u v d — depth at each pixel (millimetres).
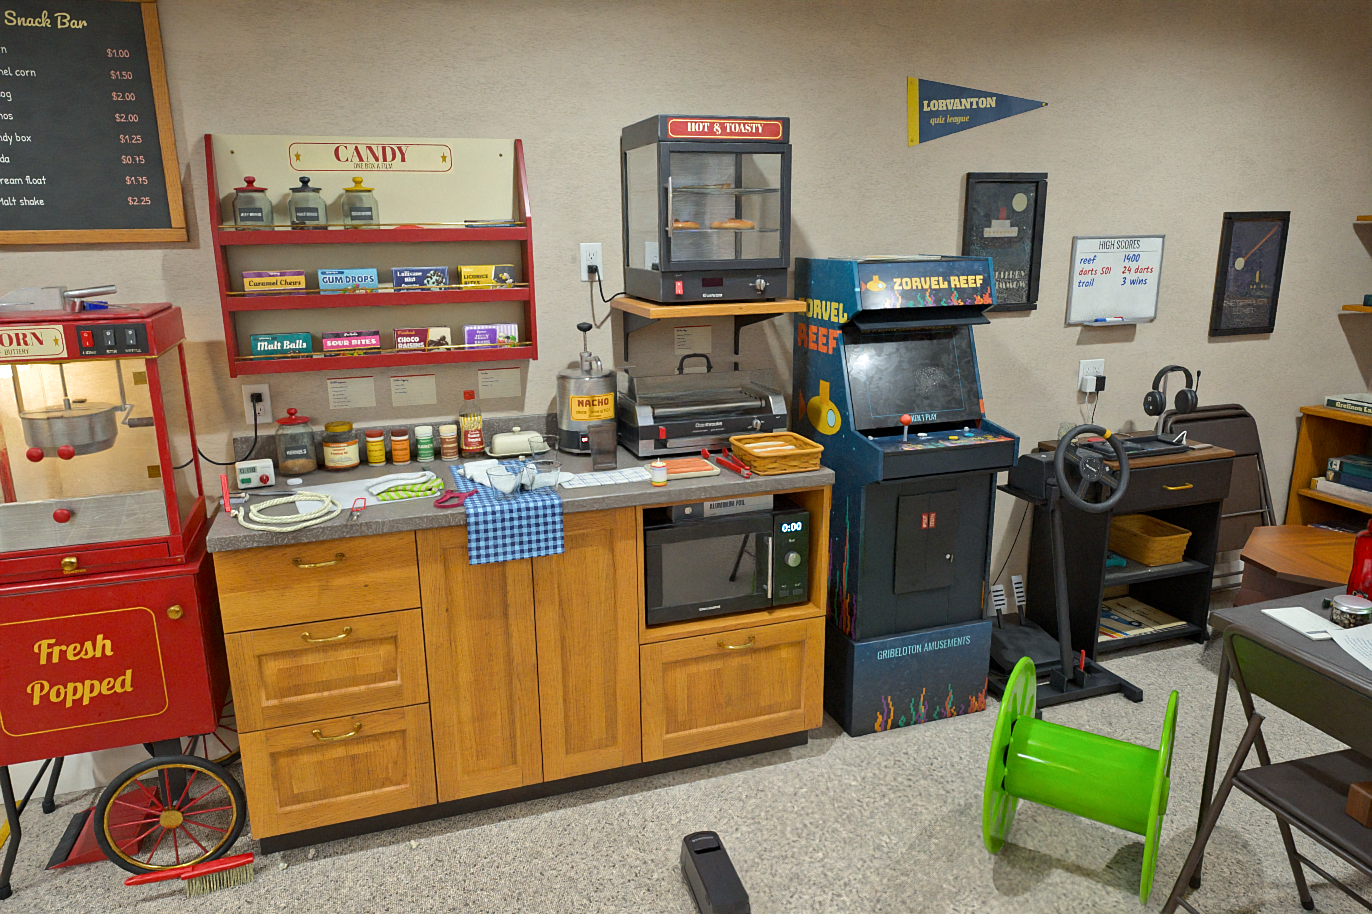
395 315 2671
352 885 2281
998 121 3165
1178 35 3318
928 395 2849
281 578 2165
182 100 2393
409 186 2605
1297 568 3042
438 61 2565
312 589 2193
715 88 2829
